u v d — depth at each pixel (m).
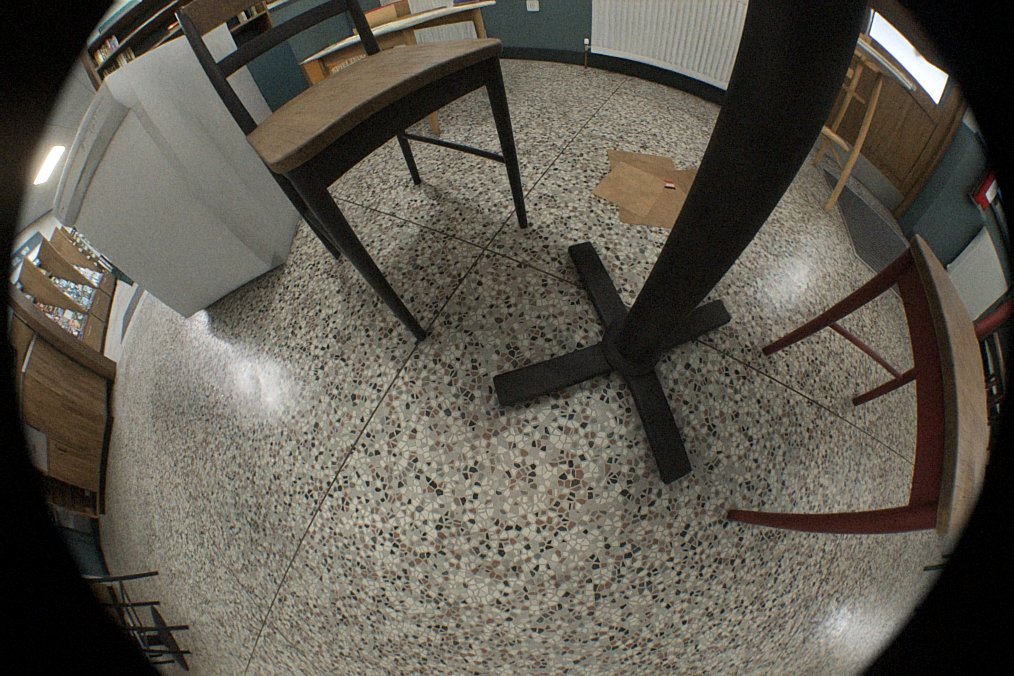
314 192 0.267
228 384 0.601
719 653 0.190
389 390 0.563
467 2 0.711
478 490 0.461
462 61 0.290
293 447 0.512
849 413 0.376
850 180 0.819
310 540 0.407
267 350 0.640
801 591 0.199
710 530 0.362
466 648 0.295
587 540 0.398
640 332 0.394
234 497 0.439
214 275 0.607
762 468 0.394
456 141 0.978
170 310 0.834
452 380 0.563
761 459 0.403
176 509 0.377
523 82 1.252
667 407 0.460
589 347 0.531
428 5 1.211
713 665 0.172
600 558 0.378
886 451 0.267
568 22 1.141
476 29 0.866
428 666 0.264
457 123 1.058
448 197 0.817
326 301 0.690
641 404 0.470
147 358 0.714
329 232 0.321
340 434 0.524
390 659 0.266
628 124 0.961
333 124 0.223
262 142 0.263
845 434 0.357
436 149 0.967
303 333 0.652
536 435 0.500
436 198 0.821
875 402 0.353
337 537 0.416
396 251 0.738
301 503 0.449
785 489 0.355
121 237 0.274
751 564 0.296
